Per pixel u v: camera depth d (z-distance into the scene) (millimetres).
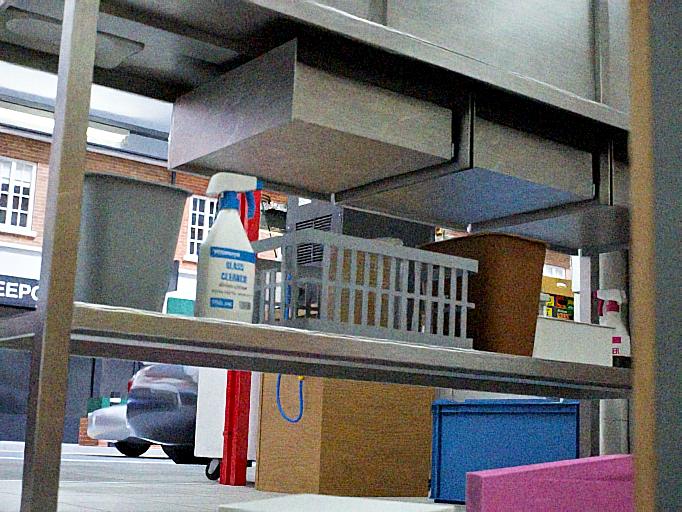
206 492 3395
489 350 2014
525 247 2065
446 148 2028
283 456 3603
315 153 2023
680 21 606
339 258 1748
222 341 1579
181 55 1990
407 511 1365
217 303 1635
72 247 1447
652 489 579
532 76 2077
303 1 1718
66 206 1448
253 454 4149
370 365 2040
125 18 1776
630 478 1592
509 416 3175
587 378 2089
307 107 1830
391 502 1465
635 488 588
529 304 2067
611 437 2820
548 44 2120
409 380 2439
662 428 579
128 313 1489
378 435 3590
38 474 1379
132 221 1548
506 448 3164
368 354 1750
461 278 2079
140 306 1554
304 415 3537
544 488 1588
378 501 1482
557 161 2229
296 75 1823
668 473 572
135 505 2573
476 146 2081
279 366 2220
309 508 1432
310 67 1844
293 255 1741
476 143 2082
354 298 1760
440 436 3335
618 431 2805
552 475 1594
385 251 1809
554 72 2121
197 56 1938
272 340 1635
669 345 583
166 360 2057
